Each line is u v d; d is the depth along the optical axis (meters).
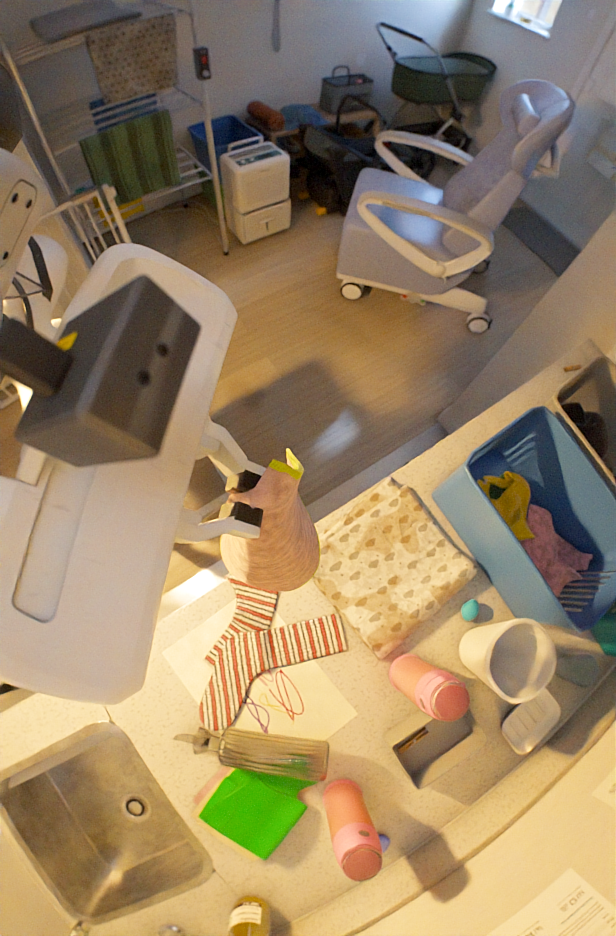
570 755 0.504
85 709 0.561
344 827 0.414
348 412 1.778
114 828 0.617
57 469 0.124
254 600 0.637
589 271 0.785
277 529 0.220
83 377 0.073
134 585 0.133
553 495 0.672
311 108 1.824
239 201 1.776
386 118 2.407
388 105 2.297
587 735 0.518
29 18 0.868
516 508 0.649
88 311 0.092
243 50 1.520
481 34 1.778
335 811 0.461
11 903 0.363
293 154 2.072
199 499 1.611
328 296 1.996
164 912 0.447
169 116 1.212
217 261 2.045
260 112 1.778
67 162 1.596
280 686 0.599
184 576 1.508
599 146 1.748
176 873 0.511
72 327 0.095
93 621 0.121
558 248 2.315
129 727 0.559
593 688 0.612
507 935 0.277
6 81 0.105
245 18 1.349
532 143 0.976
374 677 0.612
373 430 1.757
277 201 1.896
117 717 0.563
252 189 1.736
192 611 0.630
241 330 1.893
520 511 0.638
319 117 1.869
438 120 2.426
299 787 0.540
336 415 1.770
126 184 1.372
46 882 0.440
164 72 1.032
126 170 1.314
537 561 0.625
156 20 0.844
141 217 2.161
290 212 2.219
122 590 0.130
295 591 0.651
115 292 0.086
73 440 0.081
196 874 0.488
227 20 1.323
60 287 0.537
